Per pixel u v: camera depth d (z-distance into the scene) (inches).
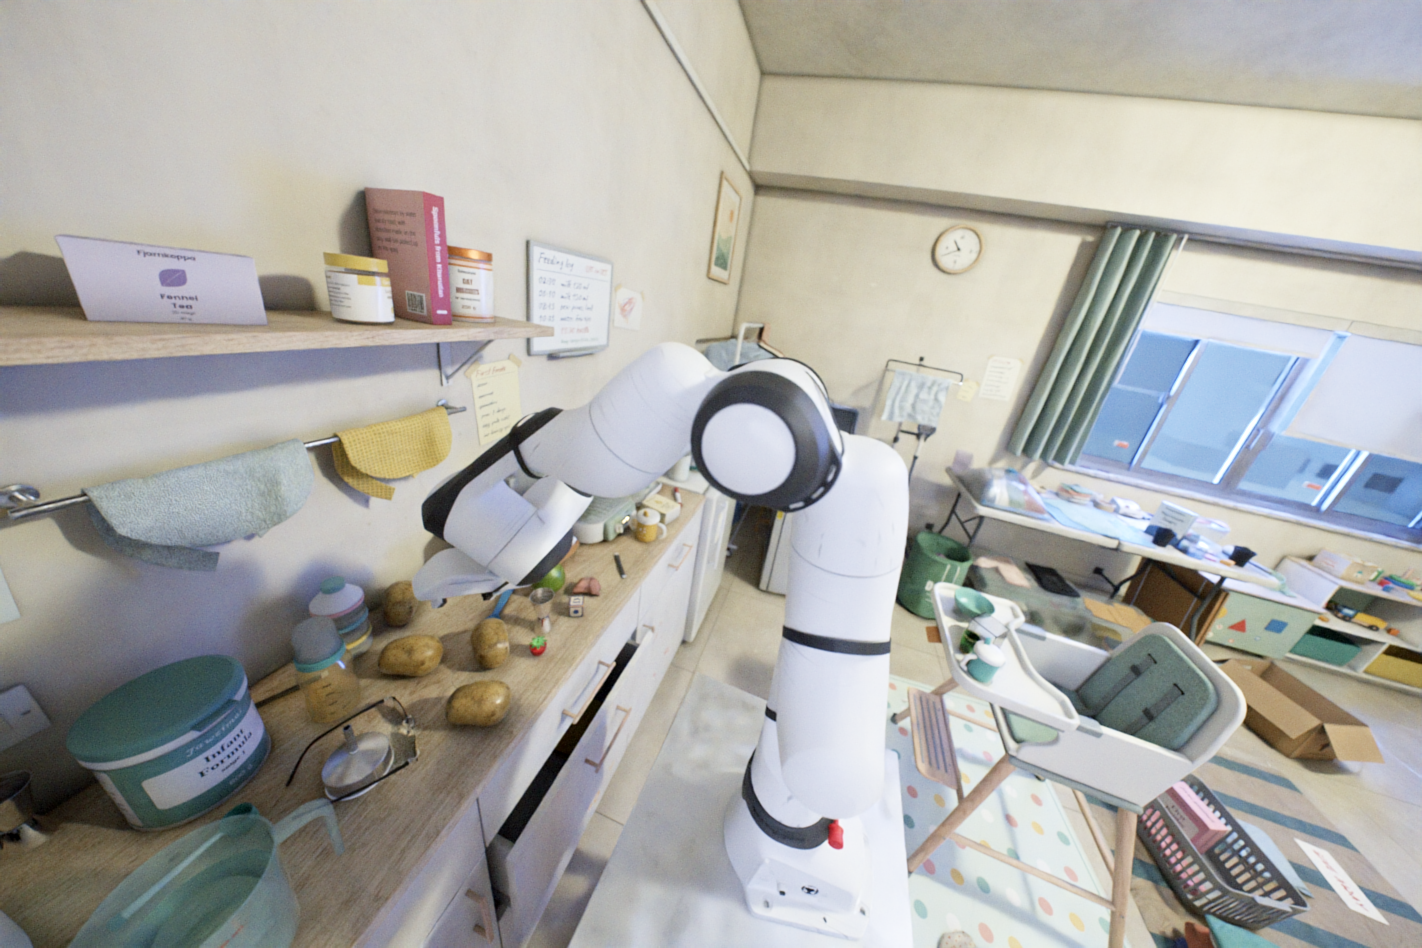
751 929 18.16
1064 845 50.45
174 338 13.92
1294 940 43.86
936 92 82.11
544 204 38.98
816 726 13.53
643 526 45.57
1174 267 88.16
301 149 21.05
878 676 14.23
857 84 85.48
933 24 66.21
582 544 44.14
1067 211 85.06
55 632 16.84
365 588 30.68
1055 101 77.20
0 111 13.07
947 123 83.22
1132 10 55.99
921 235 100.61
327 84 21.34
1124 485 104.37
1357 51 54.45
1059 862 48.56
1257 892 47.98
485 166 31.88
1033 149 80.49
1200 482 101.65
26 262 14.27
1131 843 37.59
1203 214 75.94
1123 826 37.80
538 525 19.55
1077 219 88.46
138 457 18.13
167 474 17.77
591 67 40.06
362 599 26.88
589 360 53.37
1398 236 68.94
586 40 38.46
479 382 36.82
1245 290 85.74
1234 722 32.96
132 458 17.96
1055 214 88.19
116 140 15.48
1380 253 73.00
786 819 17.97
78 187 14.93
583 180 43.41
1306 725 65.94
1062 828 52.37
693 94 62.05
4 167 13.40
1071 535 80.37
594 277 49.23
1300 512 96.94
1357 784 64.82
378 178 24.94
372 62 23.00
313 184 21.93
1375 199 68.43
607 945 16.95
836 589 13.41
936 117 83.43
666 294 71.22
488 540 18.12
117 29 14.82
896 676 73.23
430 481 34.27
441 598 23.05
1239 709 32.99
